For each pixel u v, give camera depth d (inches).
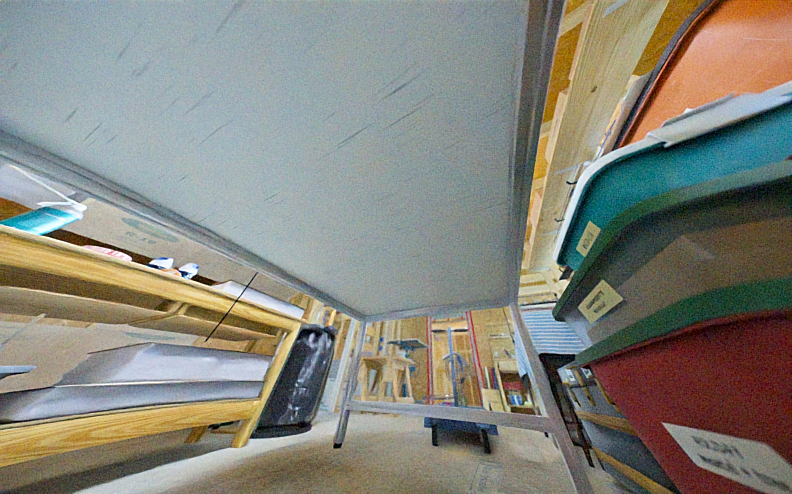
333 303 49.79
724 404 12.05
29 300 34.53
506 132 17.42
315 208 25.32
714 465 14.22
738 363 10.50
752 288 9.12
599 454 39.74
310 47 13.94
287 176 21.75
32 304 35.97
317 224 27.75
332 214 26.04
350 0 12.44
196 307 45.77
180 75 15.85
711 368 11.83
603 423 34.13
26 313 39.66
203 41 14.35
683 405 14.32
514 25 12.94
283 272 39.06
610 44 42.68
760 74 20.65
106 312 39.54
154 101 17.36
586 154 58.89
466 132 17.46
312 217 26.67
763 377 9.97
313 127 17.67
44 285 33.73
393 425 72.99
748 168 13.17
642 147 15.41
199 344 86.25
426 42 13.45
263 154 19.94
